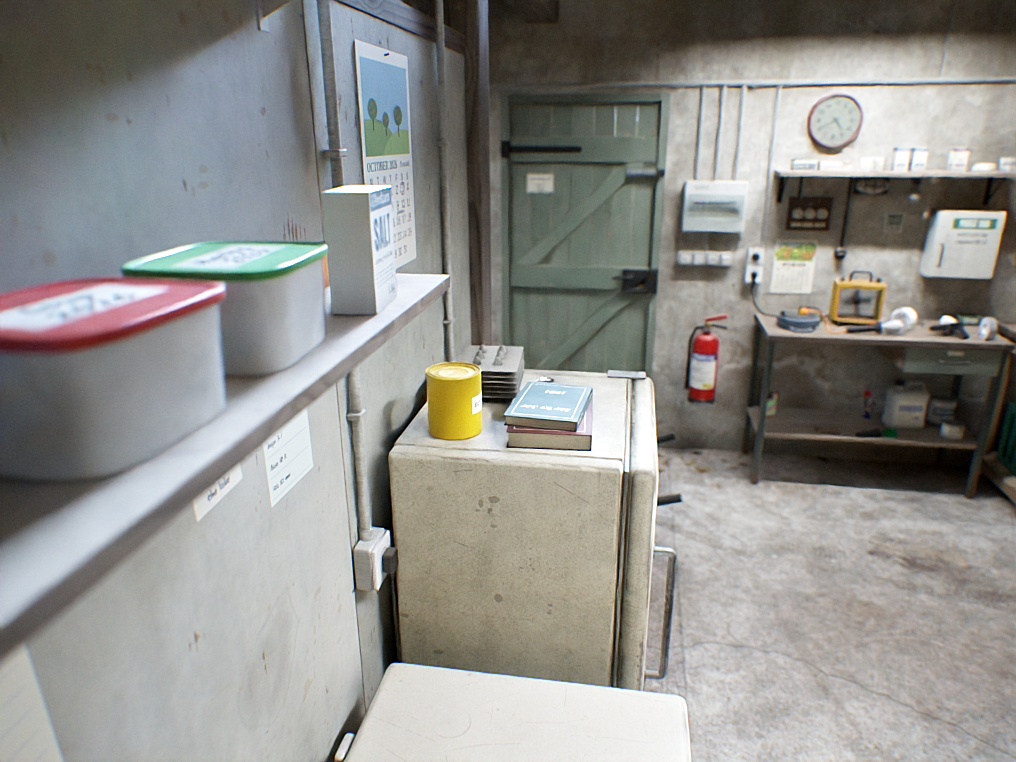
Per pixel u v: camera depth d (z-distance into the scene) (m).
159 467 0.468
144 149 0.730
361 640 1.436
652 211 3.987
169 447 0.497
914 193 3.586
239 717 0.977
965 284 3.824
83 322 0.449
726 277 4.017
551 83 3.818
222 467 0.493
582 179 3.993
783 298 4.003
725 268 4.001
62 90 0.622
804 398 4.168
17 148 0.580
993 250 3.622
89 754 0.697
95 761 0.706
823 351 4.062
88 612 0.686
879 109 3.622
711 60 3.674
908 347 3.544
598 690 1.321
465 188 2.109
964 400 4.022
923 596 2.991
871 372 4.056
